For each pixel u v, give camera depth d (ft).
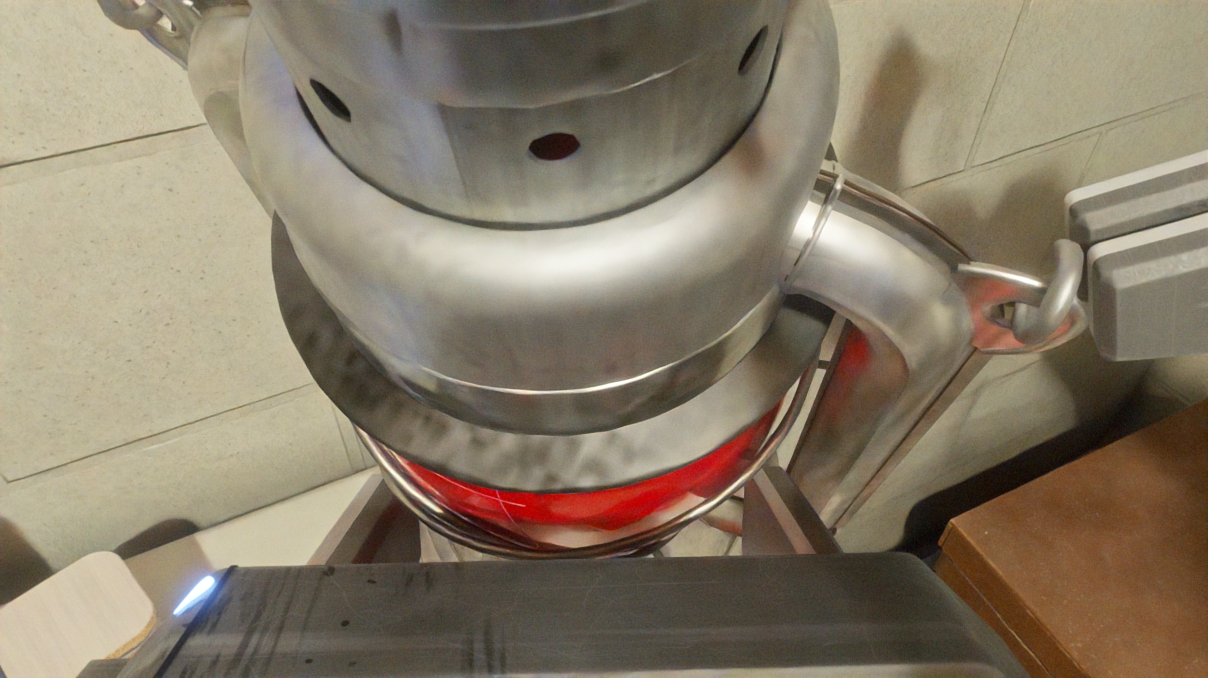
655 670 0.284
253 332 1.722
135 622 1.397
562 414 0.324
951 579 3.646
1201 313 0.417
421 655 0.291
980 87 2.370
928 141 2.412
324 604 0.320
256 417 1.867
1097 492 3.654
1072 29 2.405
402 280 0.252
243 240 1.582
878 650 0.294
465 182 0.228
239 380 1.781
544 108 0.197
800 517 0.474
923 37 2.127
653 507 0.434
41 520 1.764
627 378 0.301
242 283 1.638
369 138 0.225
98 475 1.761
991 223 2.879
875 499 3.996
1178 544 3.467
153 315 1.590
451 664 0.287
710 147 0.249
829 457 0.496
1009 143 2.620
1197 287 0.407
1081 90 2.626
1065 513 3.570
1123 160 3.048
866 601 0.321
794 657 0.290
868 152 2.313
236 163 0.437
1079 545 3.455
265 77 0.271
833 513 0.620
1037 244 3.140
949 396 0.409
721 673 0.283
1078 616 3.222
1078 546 3.451
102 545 1.887
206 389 1.755
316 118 0.250
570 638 0.300
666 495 0.426
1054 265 3.323
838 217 0.304
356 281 0.262
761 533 0.515
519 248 0.246
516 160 0.216
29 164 1.323
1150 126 2.984
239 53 0.346
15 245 1.390
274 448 1.951
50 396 1.594
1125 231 0.446
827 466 0.511
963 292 0.321
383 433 0.353
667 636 0.301
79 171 1.365
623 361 0.293
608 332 0.266
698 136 0.236
